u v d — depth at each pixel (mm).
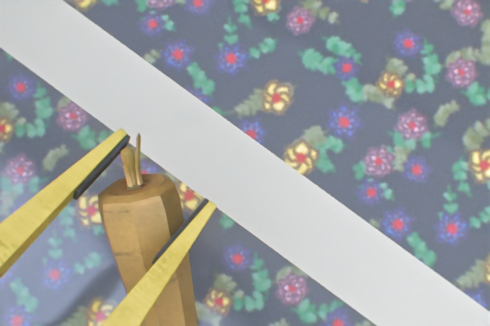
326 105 688
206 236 676
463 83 690
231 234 676
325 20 695
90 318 669
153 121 686
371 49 693
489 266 673
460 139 684
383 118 686
